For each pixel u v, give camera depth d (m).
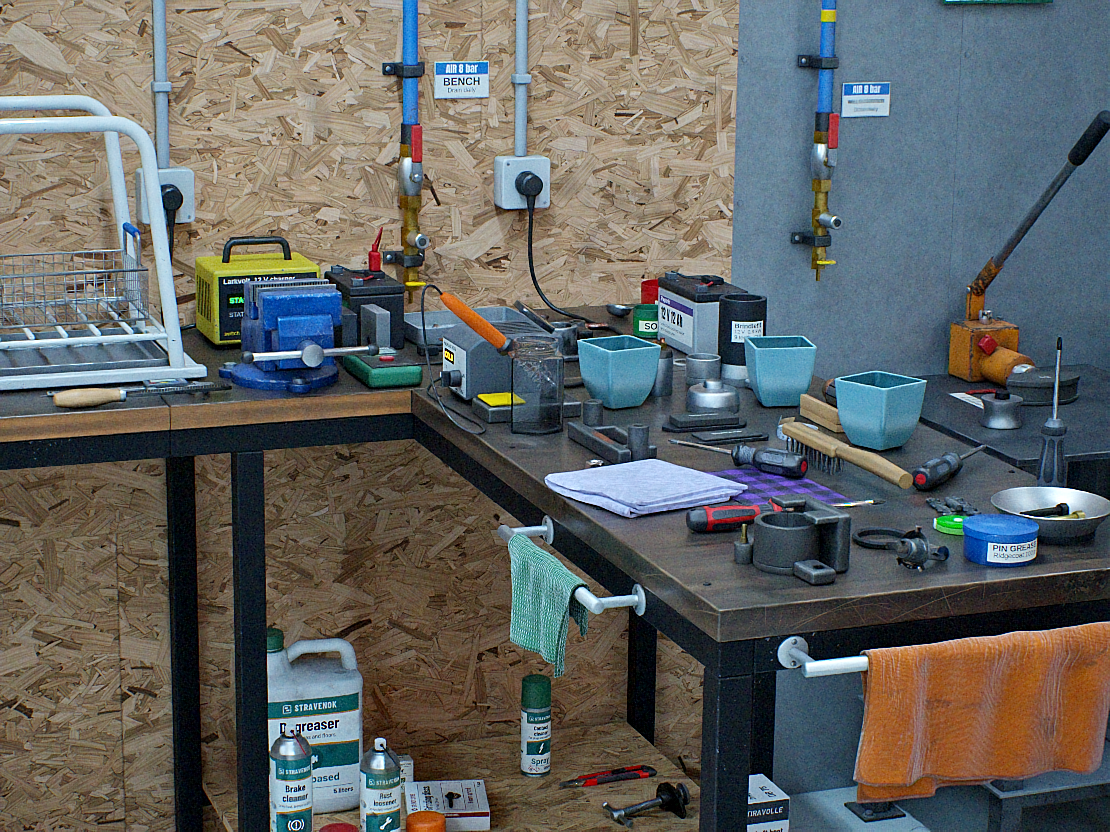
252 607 3.375
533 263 3.992
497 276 3.974
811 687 4.378
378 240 3.717
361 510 3.981
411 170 3.815
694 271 4.102
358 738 3.790
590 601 2.596
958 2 4.150
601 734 4.157
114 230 3.726
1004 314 4.346
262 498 3.343
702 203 4.078
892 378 3.108
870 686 2.421
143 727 3.930
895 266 4.241
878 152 4.178
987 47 4.208
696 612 2.464
